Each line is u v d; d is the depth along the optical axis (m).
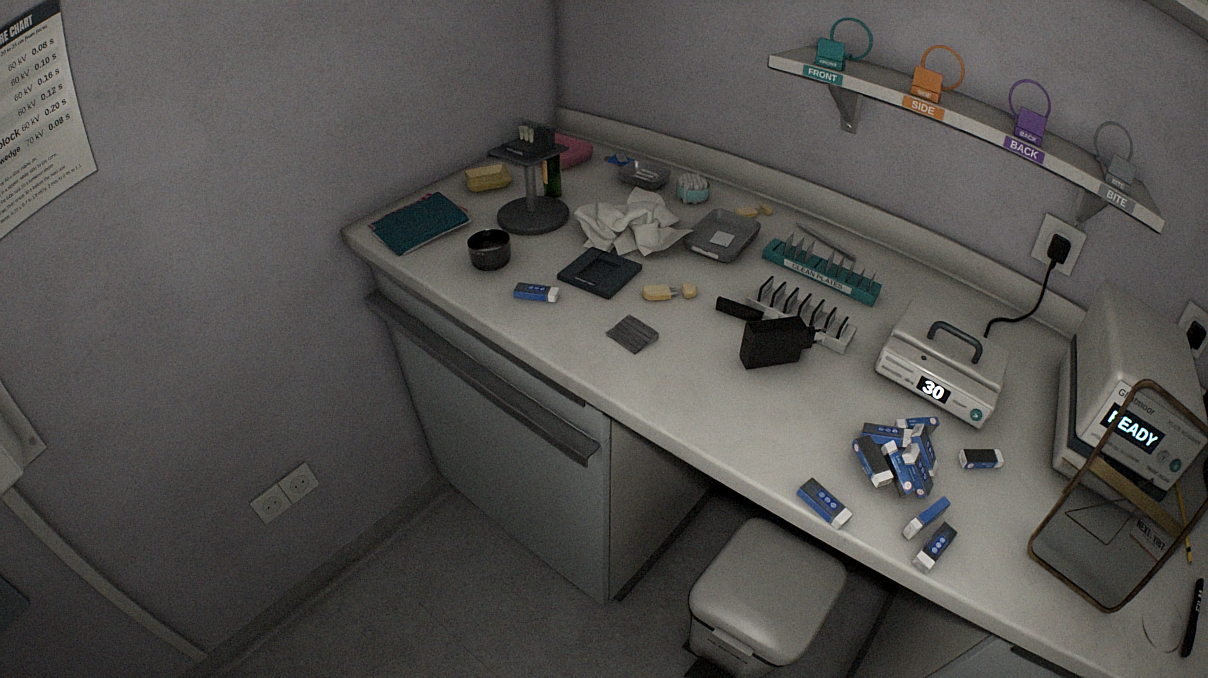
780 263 0.837
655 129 1.119
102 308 0.606
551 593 1.319
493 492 1.239
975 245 0.786
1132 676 0.284
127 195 0.583
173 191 0.649
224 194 0.729
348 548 1.302
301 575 1.191
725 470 0.562
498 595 1.310
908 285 0.807
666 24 0.957
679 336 0.715
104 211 0.558
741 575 0.990
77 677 0.620
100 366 0.629
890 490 0.525
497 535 1.448
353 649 1.156
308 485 1.110
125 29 0.460
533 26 1.077
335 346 1.049
